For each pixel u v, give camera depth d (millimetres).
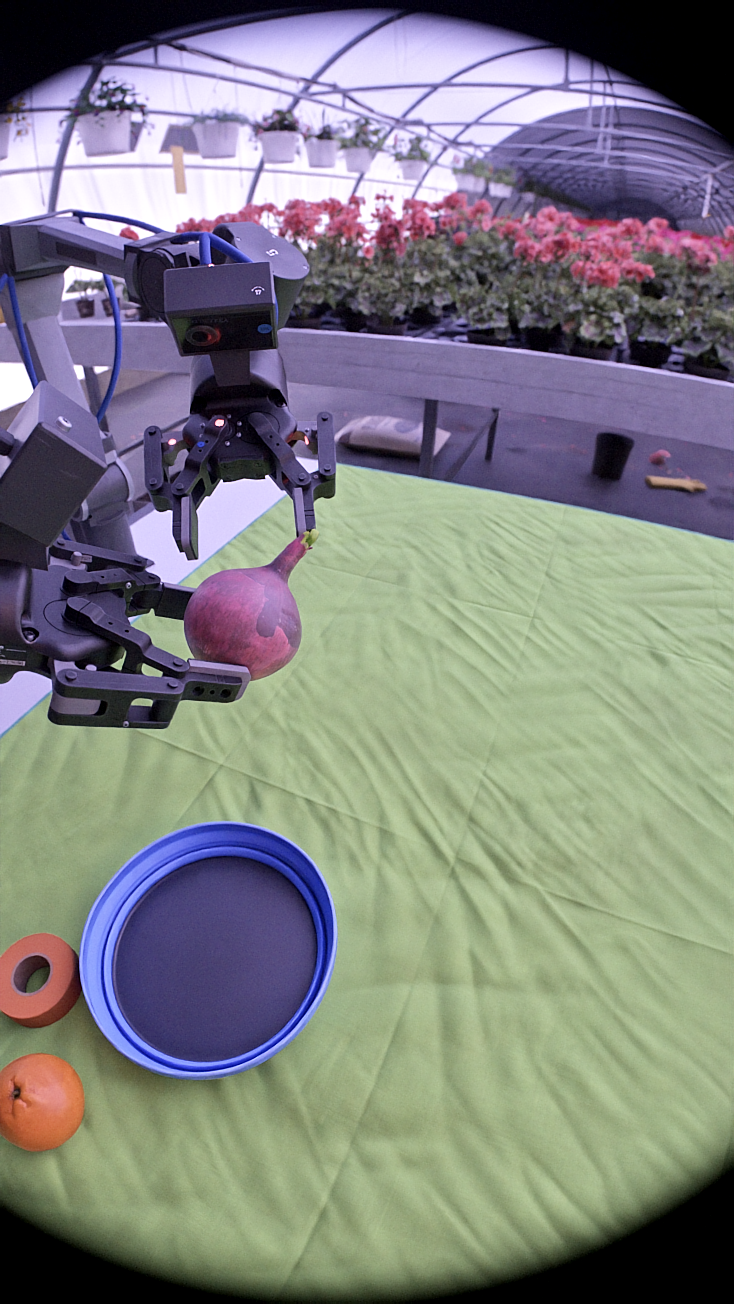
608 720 568
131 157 3133
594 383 1274
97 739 554
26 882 435
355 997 373
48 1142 277
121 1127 309
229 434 387
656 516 2514
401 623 696
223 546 846
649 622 694
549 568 792
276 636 315
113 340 1752
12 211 2711
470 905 423
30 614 263
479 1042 349
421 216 1457
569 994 370
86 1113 314
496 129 7455
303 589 756
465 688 606
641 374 1218
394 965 390
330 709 584
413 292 1582
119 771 524
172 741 552
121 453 2461
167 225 3875
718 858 444
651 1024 350
